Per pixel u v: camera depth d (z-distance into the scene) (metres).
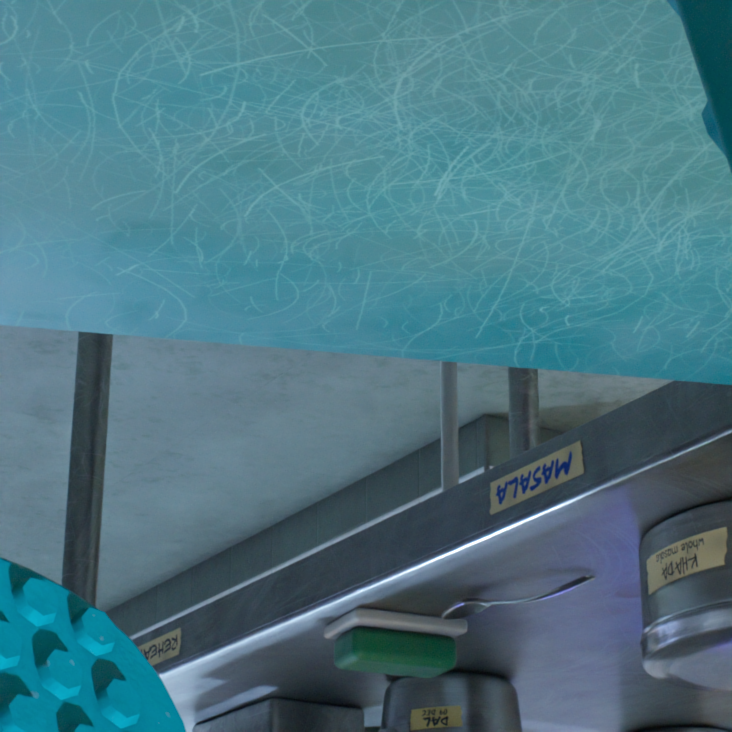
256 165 0.464
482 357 0.581
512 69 0.420
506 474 1.173
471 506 1.200
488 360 0.583
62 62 0.418
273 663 1.518
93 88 0.429
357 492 3.774
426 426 3.481
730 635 1.076
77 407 1.949
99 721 0.103
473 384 3.278
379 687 1.603
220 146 0.455
